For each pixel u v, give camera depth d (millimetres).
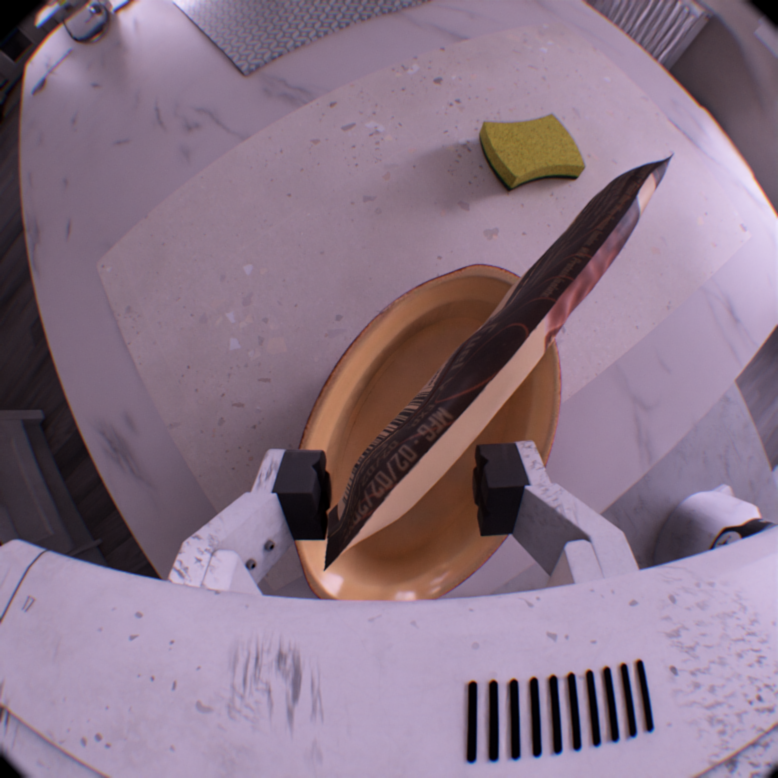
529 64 322
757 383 1208
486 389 87
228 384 321
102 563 1211
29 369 1256
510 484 82
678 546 365
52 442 1249
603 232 98
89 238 327
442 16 325
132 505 322
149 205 326
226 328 322
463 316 296
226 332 322
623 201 102
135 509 322
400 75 324
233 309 322
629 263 318
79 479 1244
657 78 320
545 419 237
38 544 905
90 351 325
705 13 494
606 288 318
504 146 293
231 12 323
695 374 316
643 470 316
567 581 62
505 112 321
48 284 327
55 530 1024
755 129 765
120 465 323
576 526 69
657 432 316
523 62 322
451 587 232
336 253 321
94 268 326
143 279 324
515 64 322
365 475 90
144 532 322
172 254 324
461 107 322
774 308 315
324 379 320
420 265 320
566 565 63
